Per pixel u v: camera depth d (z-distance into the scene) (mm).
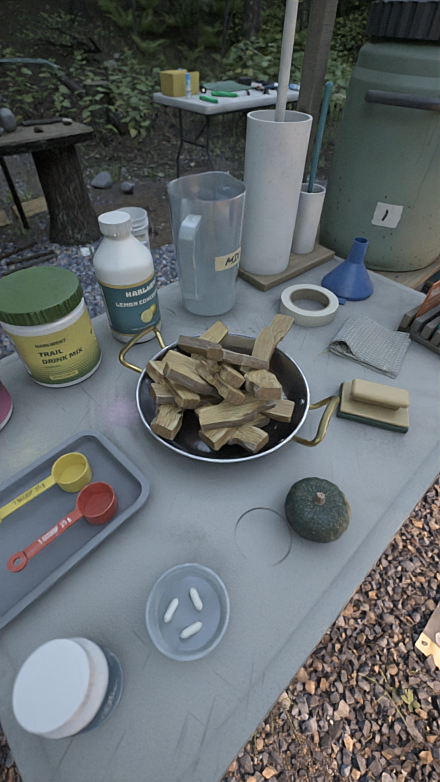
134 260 516
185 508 417
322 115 651
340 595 357
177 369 441
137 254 520
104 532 374
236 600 352
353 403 511
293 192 642
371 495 432
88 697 236
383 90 635
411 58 589
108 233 493
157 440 481
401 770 773
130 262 514
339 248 865
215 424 424
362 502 426
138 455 465
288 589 360
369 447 480
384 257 815
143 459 461
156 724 289
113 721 290
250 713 295
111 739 283
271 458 465
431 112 614
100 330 643
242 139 4560
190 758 276
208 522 406
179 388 461
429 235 774
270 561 378
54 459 442
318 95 744
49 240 2512
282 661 320
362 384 501
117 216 499
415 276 836
